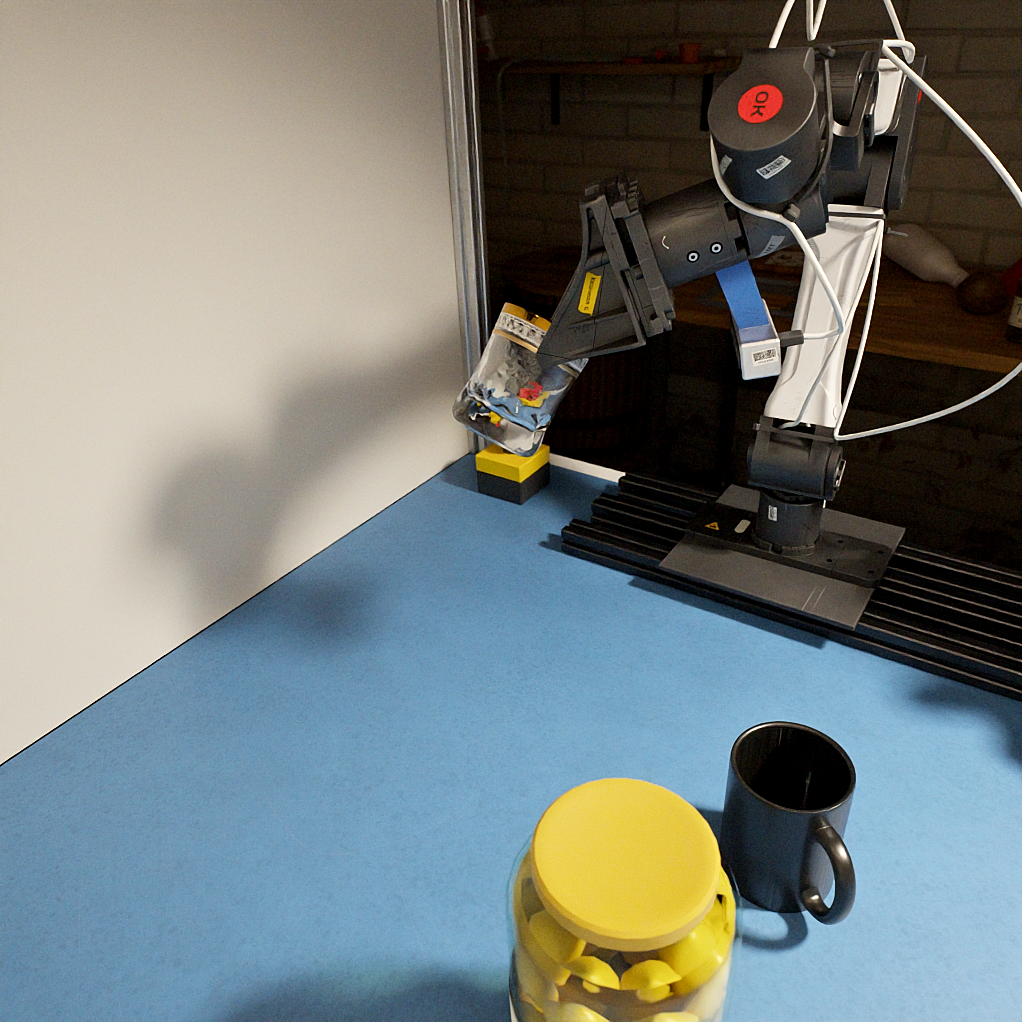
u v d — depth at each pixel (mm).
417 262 1009
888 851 627
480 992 549
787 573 865
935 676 782
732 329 604
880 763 697
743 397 2357
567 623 867
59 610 740
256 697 792
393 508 1077
